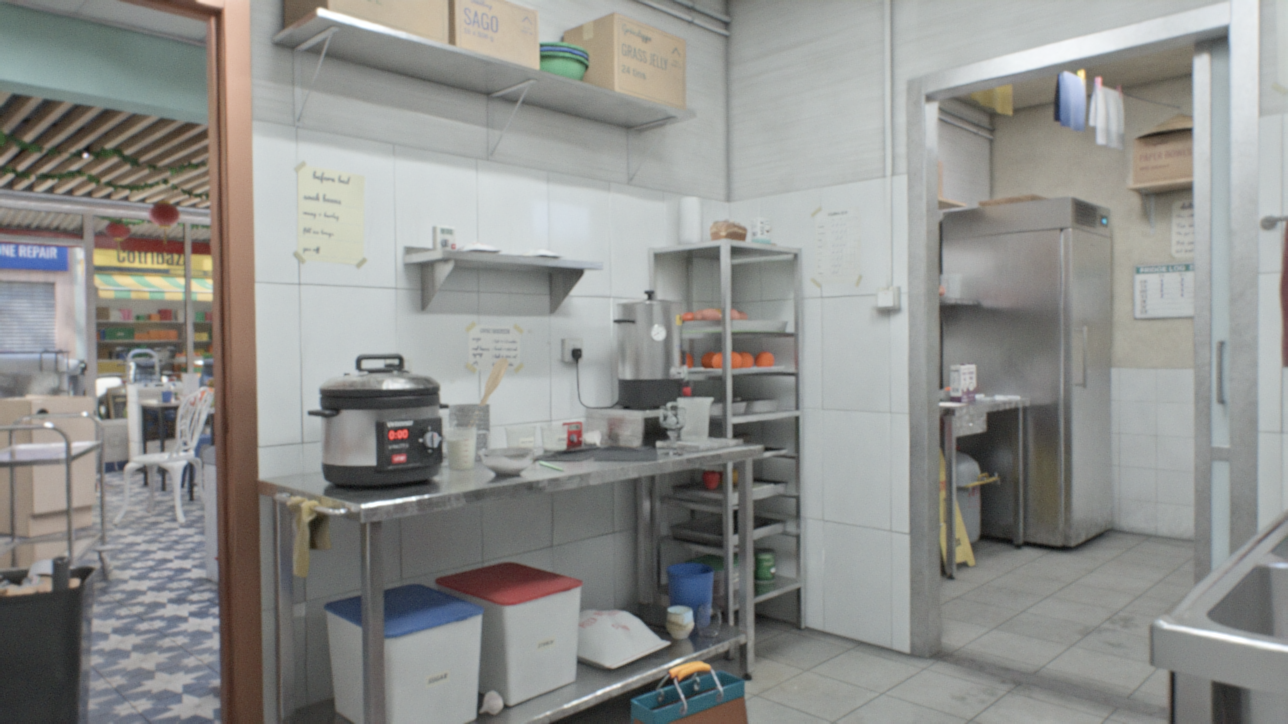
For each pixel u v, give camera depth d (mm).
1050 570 4390
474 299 2859
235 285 2316
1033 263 4829
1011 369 4927
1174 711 993
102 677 3098
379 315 2615
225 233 2311
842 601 3439
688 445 2852
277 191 2395
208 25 2368
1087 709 2732
